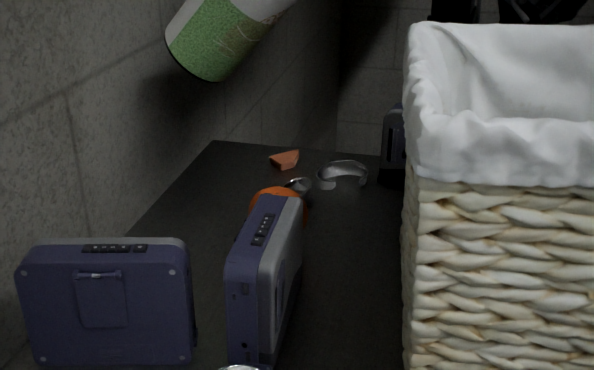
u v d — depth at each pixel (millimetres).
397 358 446
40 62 478
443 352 375
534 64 511
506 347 364
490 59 509
